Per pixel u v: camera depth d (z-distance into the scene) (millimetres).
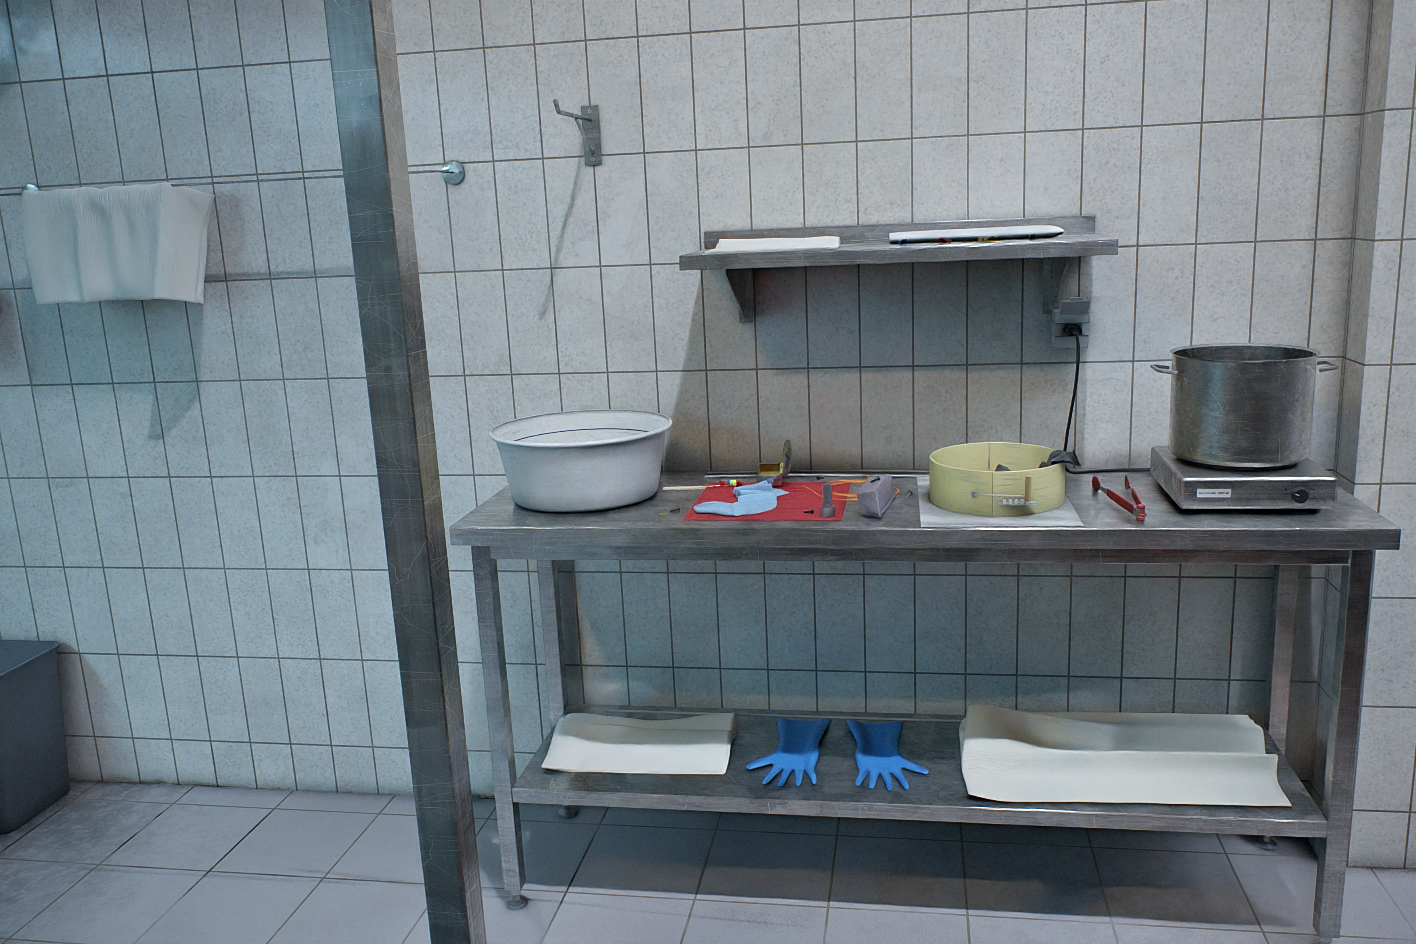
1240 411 2183
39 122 2862
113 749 3262
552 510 2435
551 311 2757
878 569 2771
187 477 3022
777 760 2583
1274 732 2628
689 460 2786
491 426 2850
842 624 2818
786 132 2573
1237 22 2376
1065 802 2363
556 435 2714
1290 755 2710
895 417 2680
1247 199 2450
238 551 3048
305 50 2710
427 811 1328
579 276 2726
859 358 2662
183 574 3092
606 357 2761
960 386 2639
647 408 2773
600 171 2661
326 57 2705
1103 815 2319
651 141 2627
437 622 1274
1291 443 2194
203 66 2759
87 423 3034
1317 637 2637
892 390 2667
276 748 3171
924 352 2635
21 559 3166
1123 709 2751
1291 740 2701
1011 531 2187
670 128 2613
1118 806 2338
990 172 2522
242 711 3161
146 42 2769
